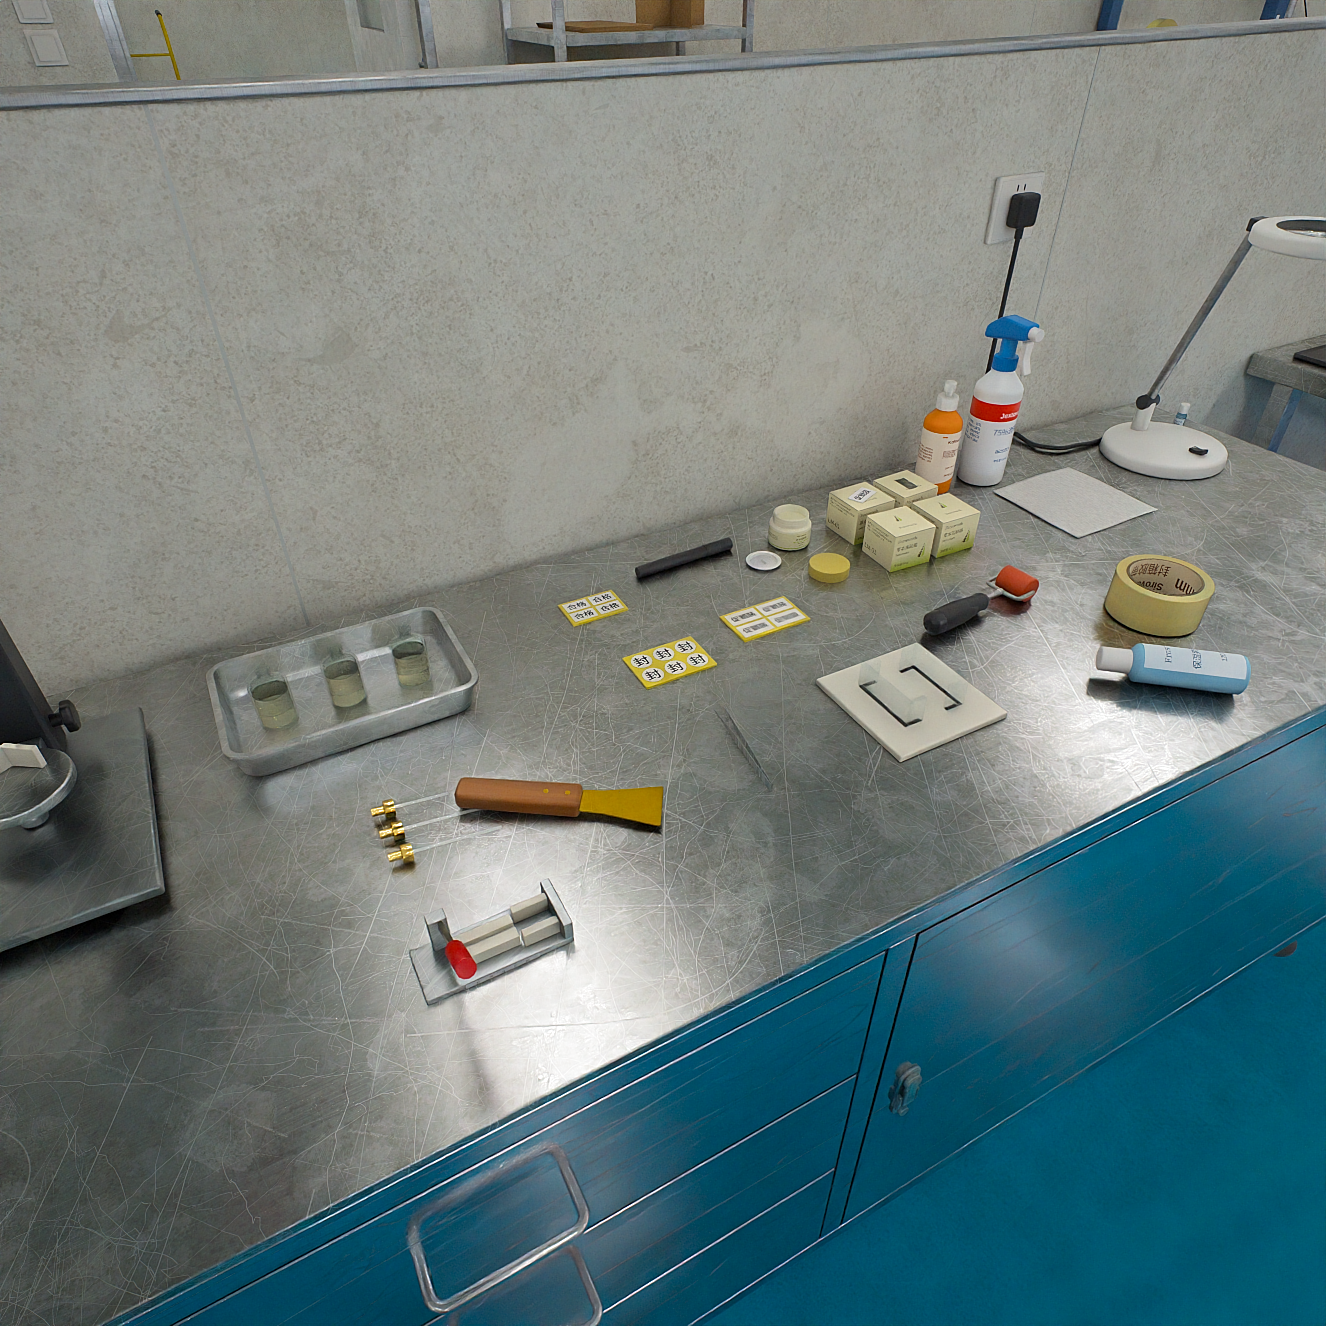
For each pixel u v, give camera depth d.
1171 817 0.911
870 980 0.777
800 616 1.070
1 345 0.813
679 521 1.289
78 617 0.970
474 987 0.687
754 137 1.037
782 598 1.101
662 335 1.117
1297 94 1.415
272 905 0.749
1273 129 1.431
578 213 0.989
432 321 0.977
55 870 0.750
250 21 6.402
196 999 0.682
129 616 0.995
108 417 0.882
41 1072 0.639
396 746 0.901
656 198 1.021
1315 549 1.188
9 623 0.941
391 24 3.167
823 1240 1.141
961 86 1.128
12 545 0.903
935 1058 0.969
